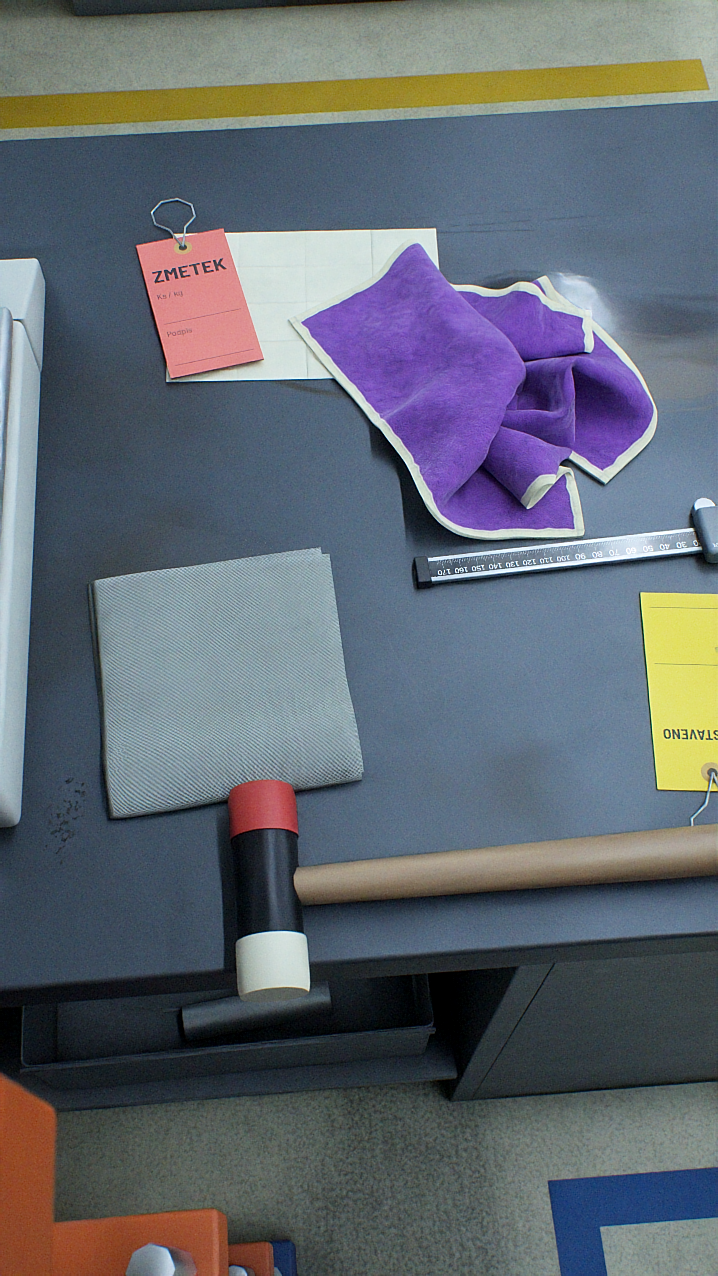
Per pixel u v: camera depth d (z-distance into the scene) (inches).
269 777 25.98
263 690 27.02
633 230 33.59
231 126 86.06
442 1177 55.57
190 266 32.88
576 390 30.35
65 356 31.63
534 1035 42.98
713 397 31.03
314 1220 54.79
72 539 29.14
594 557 28.64
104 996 25.52
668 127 35.37
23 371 28.73
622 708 27.16
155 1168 55.75
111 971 24.57
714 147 35.01
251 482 29.88
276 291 32.58
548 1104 56.96
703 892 25.29
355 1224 54.72
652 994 38.10
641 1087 57.30
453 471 28.59
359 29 90.58
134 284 32.73
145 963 24.64
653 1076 54.46
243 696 26.98
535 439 28.78
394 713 27.10
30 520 28.33
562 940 24.85
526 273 32.90
